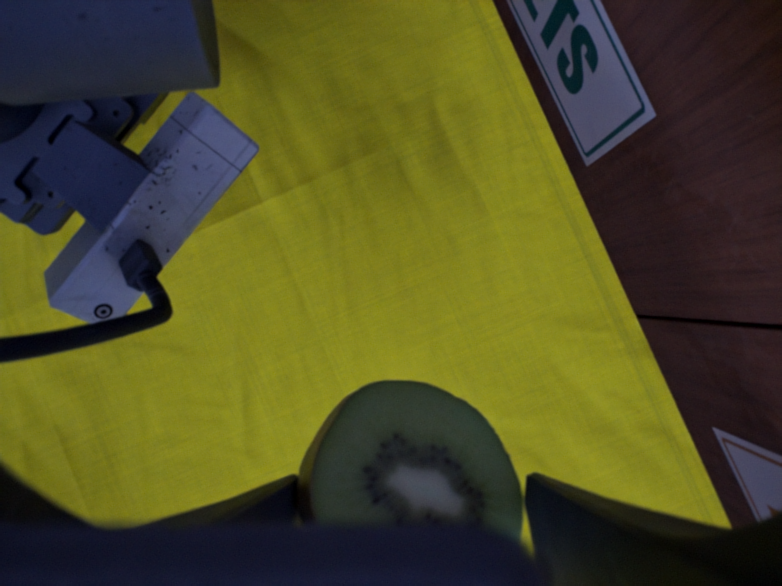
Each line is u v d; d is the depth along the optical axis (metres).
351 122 0.336
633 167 0.448
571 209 0.326
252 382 0.336
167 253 0.200
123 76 0.116
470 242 0.329
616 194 0.500
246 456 0.335
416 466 0.130
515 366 0.326
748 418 0.448
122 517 0.339
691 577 0.061
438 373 0.329
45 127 0.196
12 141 0.195
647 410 0.321
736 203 0.344
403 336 0.331
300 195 0.336
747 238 0.348
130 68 0.114
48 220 0.223
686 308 0.467
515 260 0.327
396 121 0.334
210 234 0.339
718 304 0.416
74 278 0.186
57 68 0.110
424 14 0.334
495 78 0.331
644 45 0.363
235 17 0.342
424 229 0.331
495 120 0.330
